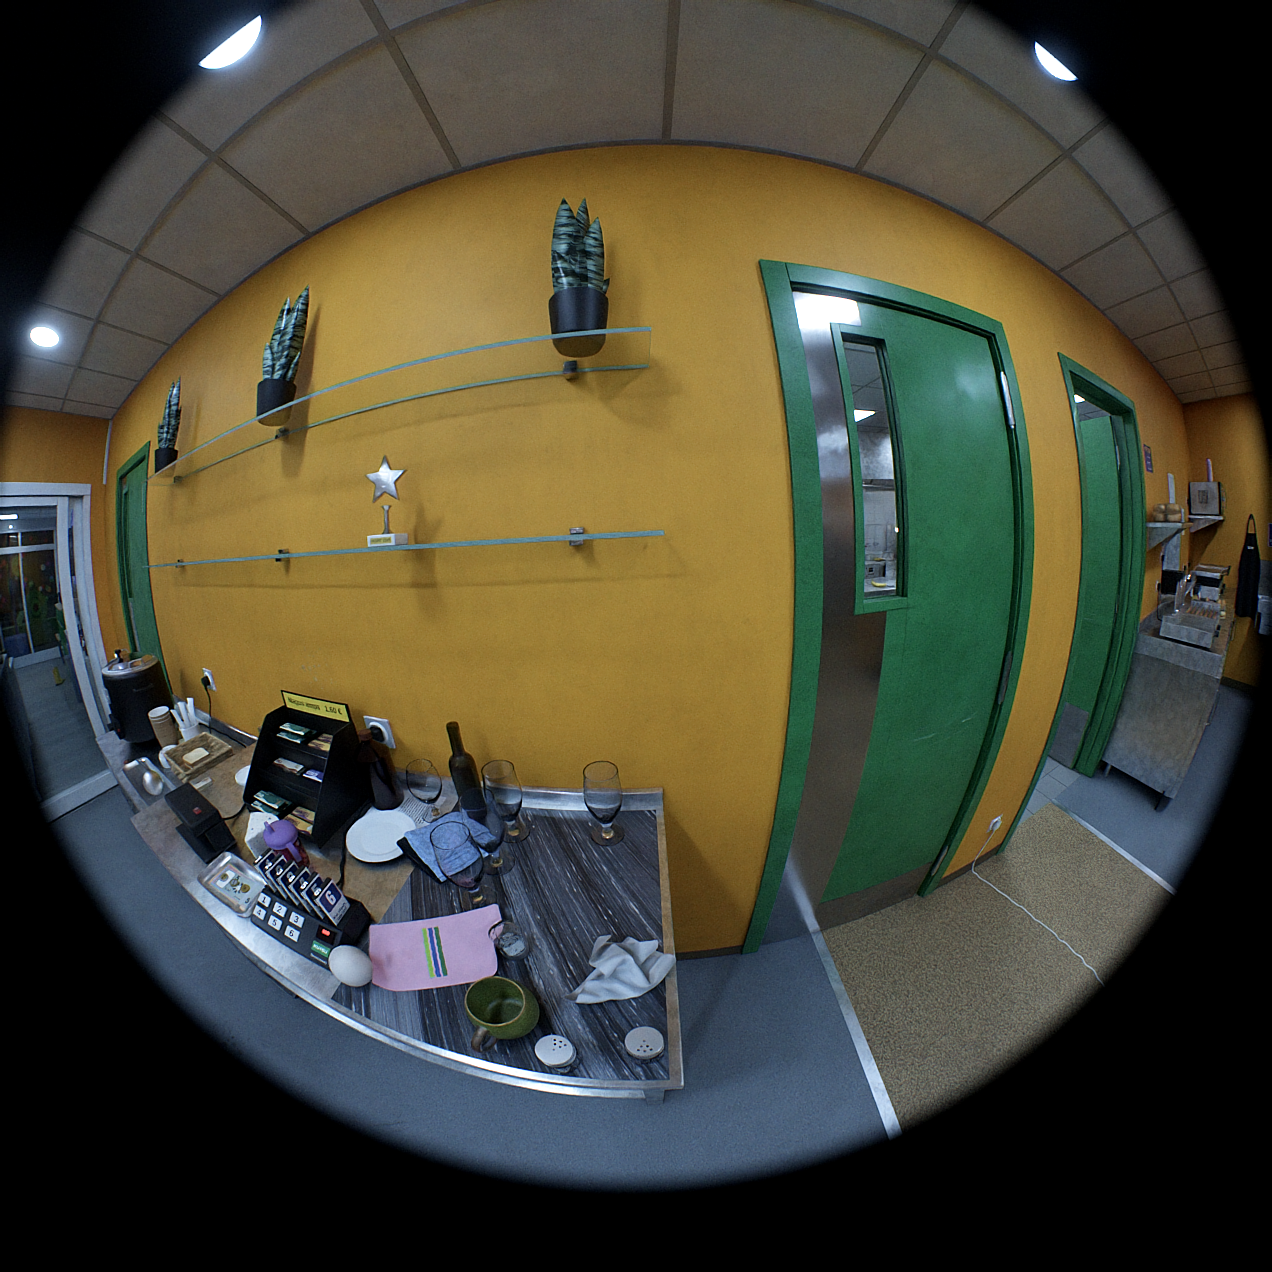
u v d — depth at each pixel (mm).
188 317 614
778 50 260
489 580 702
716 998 587
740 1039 403
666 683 707
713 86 409
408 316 671
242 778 518
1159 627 544
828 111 412
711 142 604
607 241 652
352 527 703
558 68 350
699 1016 522
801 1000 501
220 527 717
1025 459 641
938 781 726
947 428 670
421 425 686
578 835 612
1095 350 595
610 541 692
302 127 250
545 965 305
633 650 704
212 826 283
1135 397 584
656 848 570
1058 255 477
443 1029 155
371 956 233
